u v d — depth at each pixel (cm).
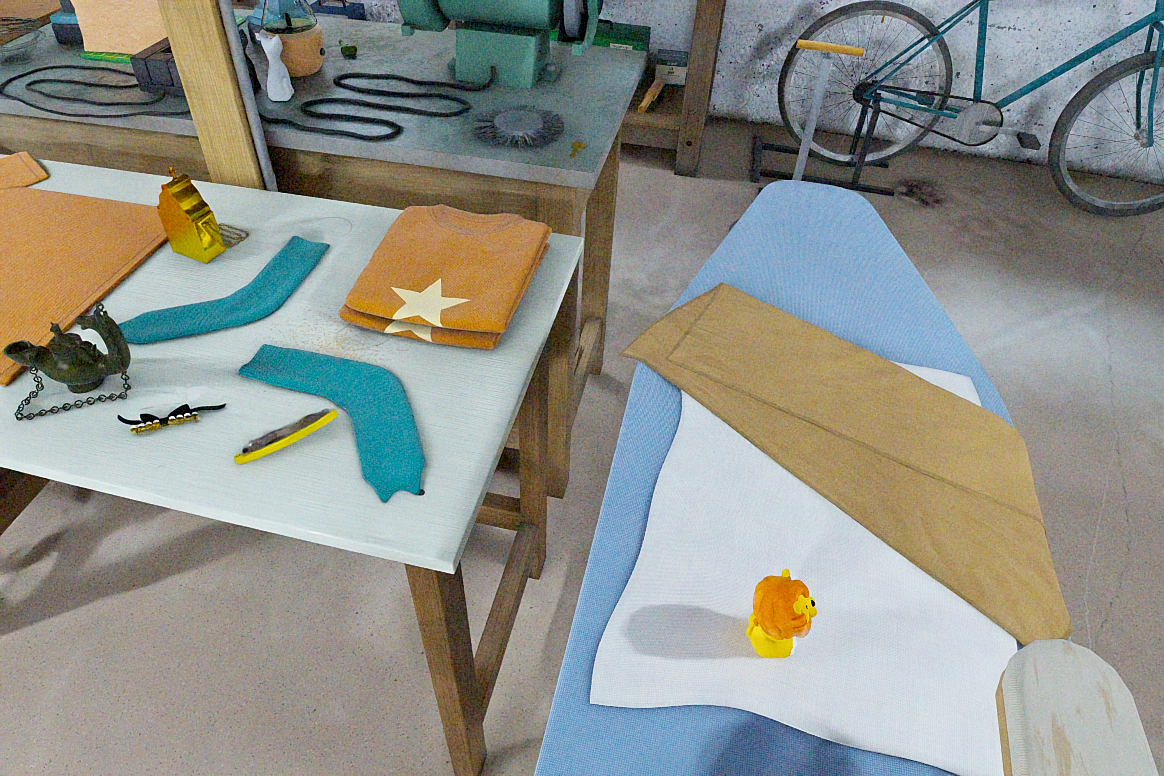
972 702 50.7
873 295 85.8
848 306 84.0
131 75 134.3
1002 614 55.7
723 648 53.2
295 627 148.3
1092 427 199.3
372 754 131.3
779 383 73.5
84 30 138.8
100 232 105.9
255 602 151.9
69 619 146.6
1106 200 296.0
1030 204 289.6
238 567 157.6
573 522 170.2
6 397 81.9
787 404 71.5
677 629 54.1
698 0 246.6
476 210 126.2
